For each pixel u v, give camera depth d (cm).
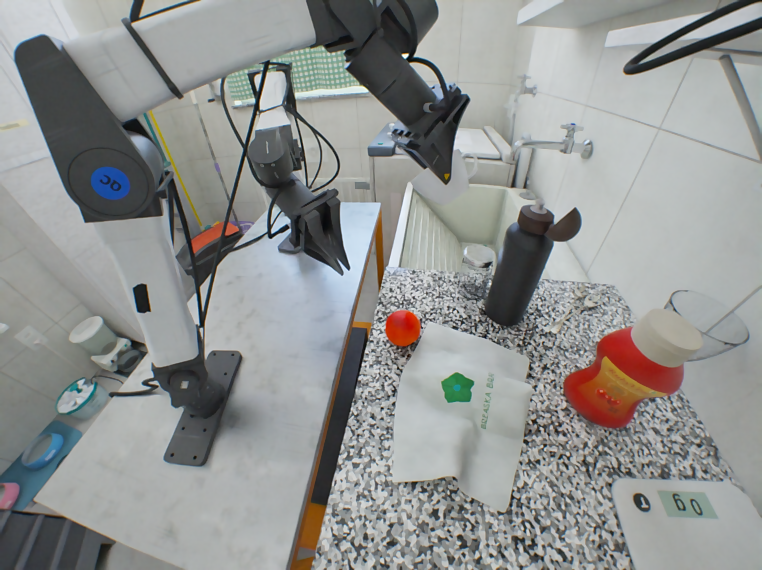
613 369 24.6
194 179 199.5
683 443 26.4
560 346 39.8
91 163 15.3
